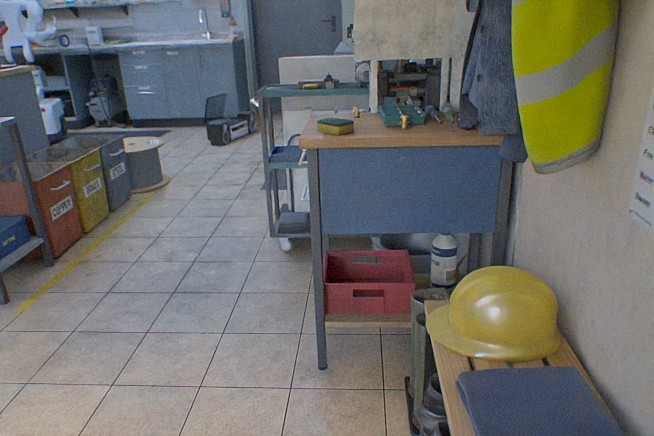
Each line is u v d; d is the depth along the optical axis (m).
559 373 0.918
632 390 0.834
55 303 2.188
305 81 2.340
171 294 2.227
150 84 5.390
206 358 1.800
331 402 1.576
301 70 2.468
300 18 5.820
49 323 2.044
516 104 1.137
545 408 0.838
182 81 5.357
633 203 0.820
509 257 1.520
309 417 1.520
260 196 3.382
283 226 2.512
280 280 2.309
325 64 2.450
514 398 0.862
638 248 0.814
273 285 2.269
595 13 0.824
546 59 0.845
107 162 3.100
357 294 1.792
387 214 1.504
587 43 0.839
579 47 0.832
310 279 2.309
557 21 0.823
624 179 0.856
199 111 5.467
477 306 1.036
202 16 5.668
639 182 0.802
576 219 1.051
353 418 1.510
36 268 2.508
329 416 1.521
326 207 1.507
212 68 5.287
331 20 5.743
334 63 2.446
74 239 2.750
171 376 1.716
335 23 5.813
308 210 2.705
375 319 1.654
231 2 5.593
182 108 5.466
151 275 2.397
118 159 3.237
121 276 2.399
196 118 5.568
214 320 2.024
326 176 1.471
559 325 1.148
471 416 0.843
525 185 1.381
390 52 1.721
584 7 0.806
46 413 1.572
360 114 1.709
